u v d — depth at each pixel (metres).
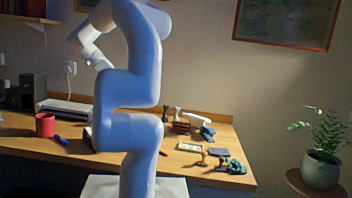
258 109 1.534
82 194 0.701
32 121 1.192
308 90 1.483
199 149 1.114
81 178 1.751
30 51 1.550
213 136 1.225
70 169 1.740
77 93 1.595
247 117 1.551
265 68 1.470
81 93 1.593
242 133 1.580
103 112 0.499
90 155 0.944
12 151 0.927
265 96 1.511
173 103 1.564
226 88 1.516
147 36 0.521
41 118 1.010
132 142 0.521
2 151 0.930
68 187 1.761
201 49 1.470
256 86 1.500
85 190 0.721
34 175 1.690
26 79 1.282
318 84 1.469
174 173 0.899
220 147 1.176
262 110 1.533
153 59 0.532
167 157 1.011
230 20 1.418
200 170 0.940
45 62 1.560
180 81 1.527
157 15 0.598
